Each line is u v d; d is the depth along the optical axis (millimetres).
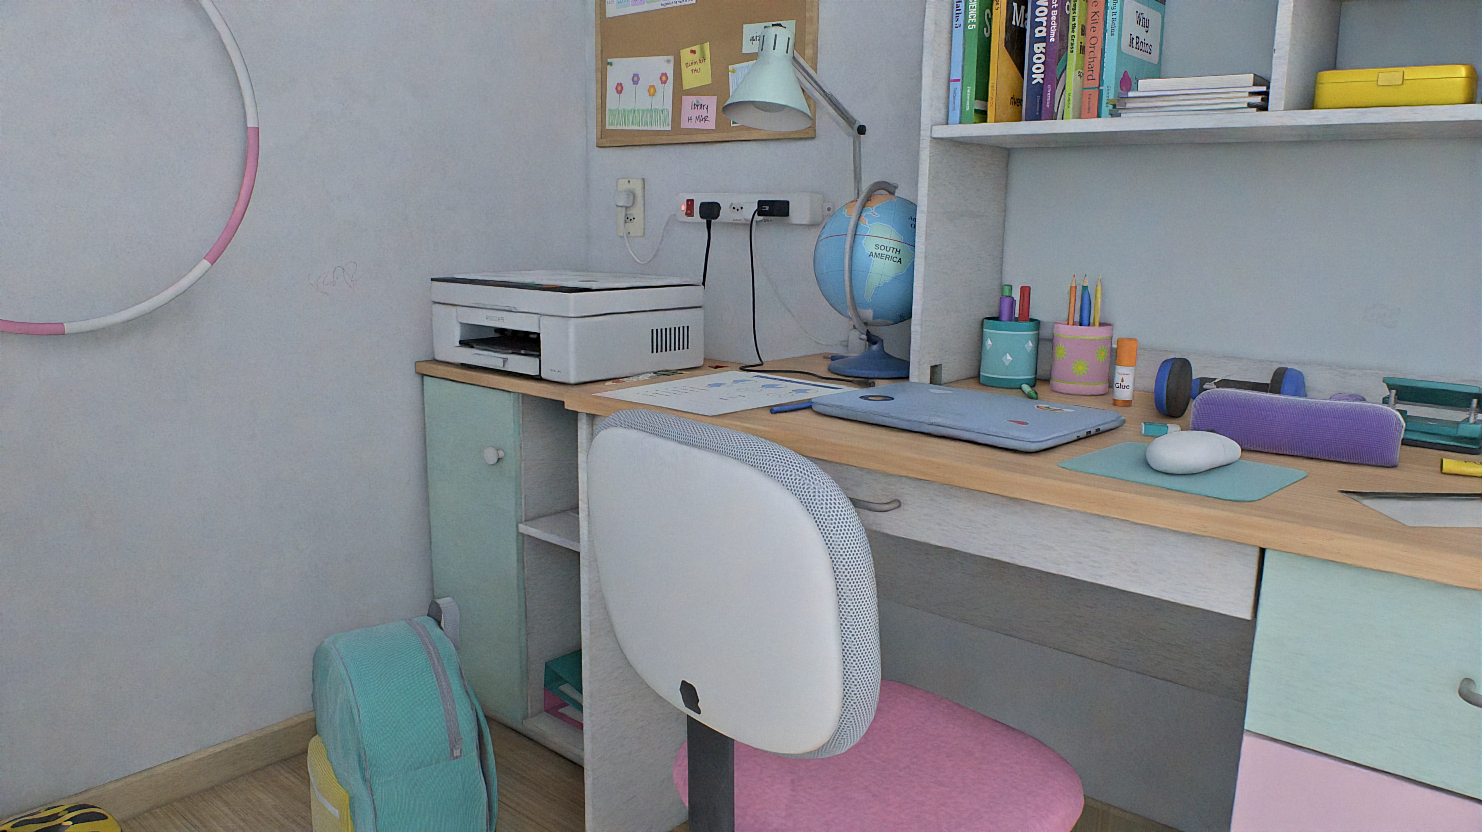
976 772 1100
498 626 1907
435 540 2007
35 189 1462
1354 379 1292
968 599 1681
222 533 1737
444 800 1400
